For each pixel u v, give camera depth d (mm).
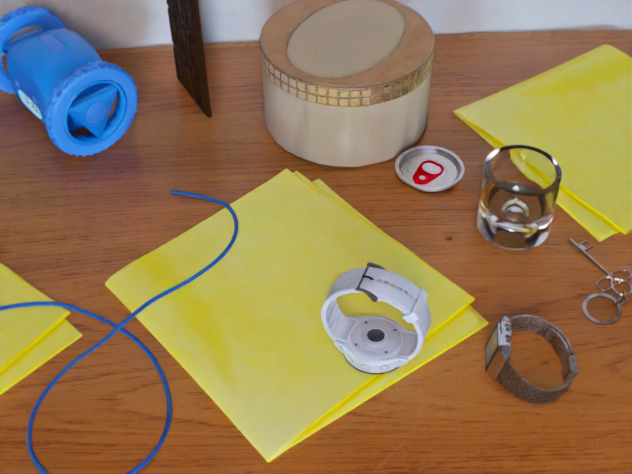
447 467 606
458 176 804
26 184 805
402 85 772
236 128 857
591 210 775
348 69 771
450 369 663
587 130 848
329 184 802
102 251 747
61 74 795
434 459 611
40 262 738
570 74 904
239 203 780
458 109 868
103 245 752
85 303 708
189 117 869
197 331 679
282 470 605
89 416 635
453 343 676
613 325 690
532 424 629
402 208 781
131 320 696
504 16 963
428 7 950
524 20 967
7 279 720
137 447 618
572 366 645
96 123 812
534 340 681
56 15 925
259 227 760
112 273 730
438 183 798
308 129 797
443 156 826
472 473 603
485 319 695
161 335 678
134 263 726
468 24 967
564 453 612
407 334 662
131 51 949
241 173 813
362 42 799
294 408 633
